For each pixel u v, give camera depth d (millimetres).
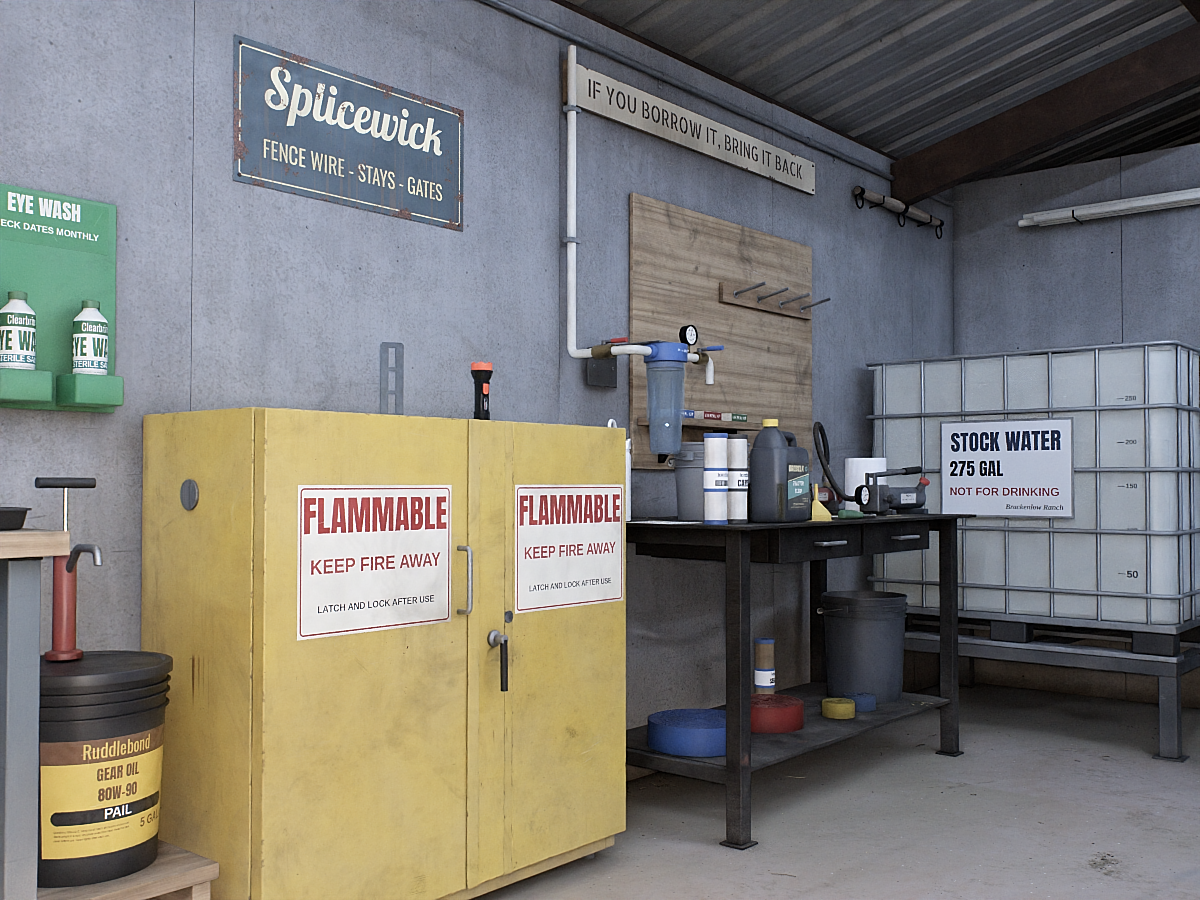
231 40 2660
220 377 2625
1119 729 4560
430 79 3122
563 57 3535
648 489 3825
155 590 2429
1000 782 3754
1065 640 4861
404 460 2438
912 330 5364
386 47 3008
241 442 2230
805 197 4635
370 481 2369
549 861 2819
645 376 3792
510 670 2670
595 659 2900
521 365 3374
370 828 2356
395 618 2413
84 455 2384
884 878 2844
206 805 2286
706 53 4107
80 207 2372
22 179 2297
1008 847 3086
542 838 2743
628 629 3734
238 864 2210
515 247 3362
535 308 3423
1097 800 3542
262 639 2175
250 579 2201
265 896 2166
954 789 3668
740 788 3081
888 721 3758
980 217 5635
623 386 3733
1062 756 4110
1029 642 4441
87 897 1988
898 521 3704
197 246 2587
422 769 2464
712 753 3255
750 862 2963
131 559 2458
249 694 2196
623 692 2983
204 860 2183
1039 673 5409
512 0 3368
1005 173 5854
